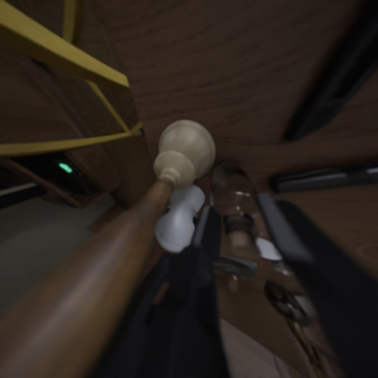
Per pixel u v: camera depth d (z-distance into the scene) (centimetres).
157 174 9.3
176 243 10.4
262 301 50.9
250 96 8.3
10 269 101.5
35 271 112.4
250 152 10.8
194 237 6.7
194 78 8.5
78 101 85.6
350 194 11.5
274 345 44.8
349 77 7.1
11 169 71.1
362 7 6.4
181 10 7.2
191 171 8.2
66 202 90.0
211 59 7.7
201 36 7.4
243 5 6.7
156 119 11.1
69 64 18.7
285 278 29.4
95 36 61.7
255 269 32.1
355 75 7.0
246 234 5.4
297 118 8.3
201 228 6.4
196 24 7.2
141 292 5.3
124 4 7.7
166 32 7.7
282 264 24.1
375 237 14.1
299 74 7.4
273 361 98.3
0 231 93.7
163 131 11.7
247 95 8.3
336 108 7.4
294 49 7.0
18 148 34.4
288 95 8.0
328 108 7.5
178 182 8.4
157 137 12.4
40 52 16.7
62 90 83.6
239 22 6.9
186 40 7.6
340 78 6.8
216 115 9.5
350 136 8.8
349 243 15.6
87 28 61.2
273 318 48.2
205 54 7.7
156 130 11.9
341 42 6.8
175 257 6.3
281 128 9.1
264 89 8.0
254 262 29.1
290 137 9.0
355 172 9.0
